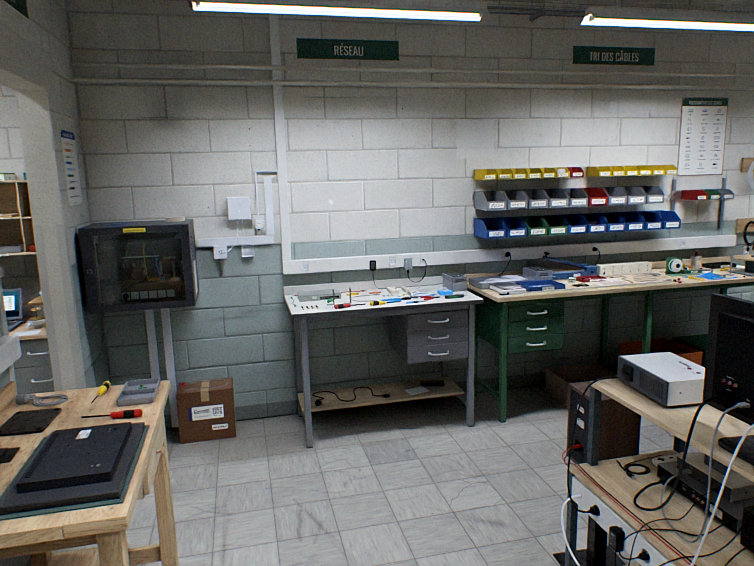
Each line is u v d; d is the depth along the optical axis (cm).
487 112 425.3
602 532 250.3
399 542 279.2
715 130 472.3
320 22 387.8
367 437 390.4
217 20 372.7
